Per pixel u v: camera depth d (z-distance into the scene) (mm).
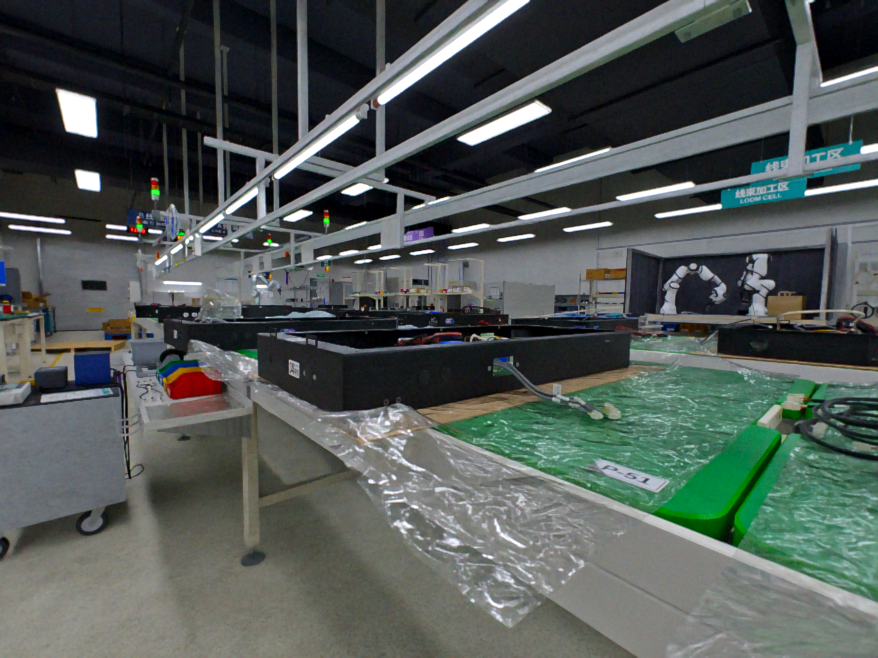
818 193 6487
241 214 15247
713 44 3328
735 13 622
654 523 313
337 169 2822
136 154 11121
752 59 3521
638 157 2053
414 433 555
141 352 1929
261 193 2483
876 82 1419
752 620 266
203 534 1586
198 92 4848
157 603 1220
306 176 11774
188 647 1066
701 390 799
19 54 6054
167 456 2382
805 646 246
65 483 1482
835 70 6867
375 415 559
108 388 1698
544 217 2213
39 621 1146
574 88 4025
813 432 539
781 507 330
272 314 2644
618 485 366
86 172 6347
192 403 1242
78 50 4098
